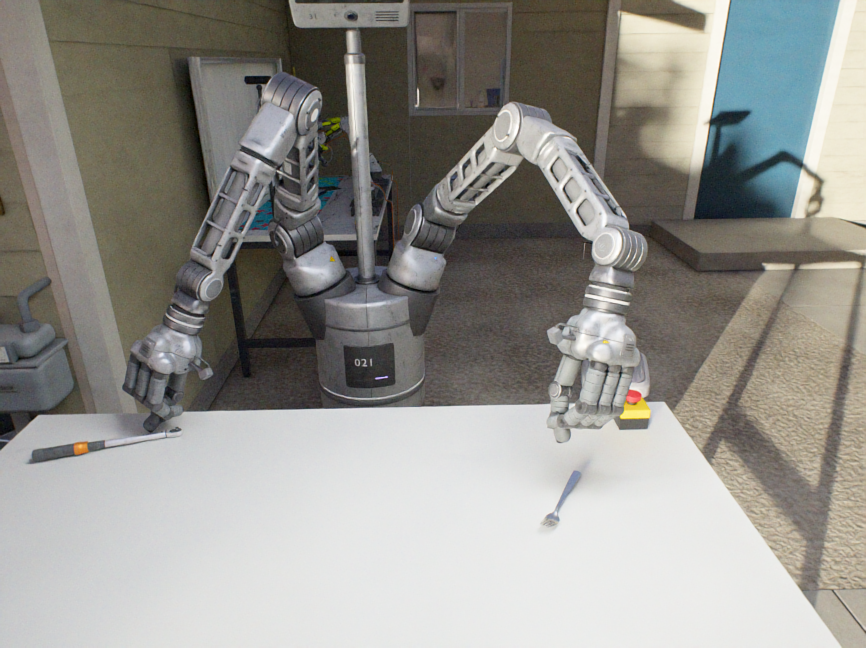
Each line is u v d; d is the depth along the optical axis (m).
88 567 1.045
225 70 3.210
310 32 5.123
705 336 3.760
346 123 3.341
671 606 0.958
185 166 2.804
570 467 1.287
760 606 0.956
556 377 1.177
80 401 2.138
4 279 1.953
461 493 1.213
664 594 0.980
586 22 5.155
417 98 5.409
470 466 1.293
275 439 1.394
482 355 3.551
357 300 1.740
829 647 0.889
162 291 2.526
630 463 1.297
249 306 3.796
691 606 0.958
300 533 1.115
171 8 2.669
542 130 1.264
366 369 1.796
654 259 5.210
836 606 1.905
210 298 1.324
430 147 5.531
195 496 1.213
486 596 0.980
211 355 3.094
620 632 0.916
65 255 1.920
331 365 1.834
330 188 4.081
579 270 4.961
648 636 0.909
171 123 2.660
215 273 1.308
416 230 1.723
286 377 3.329
